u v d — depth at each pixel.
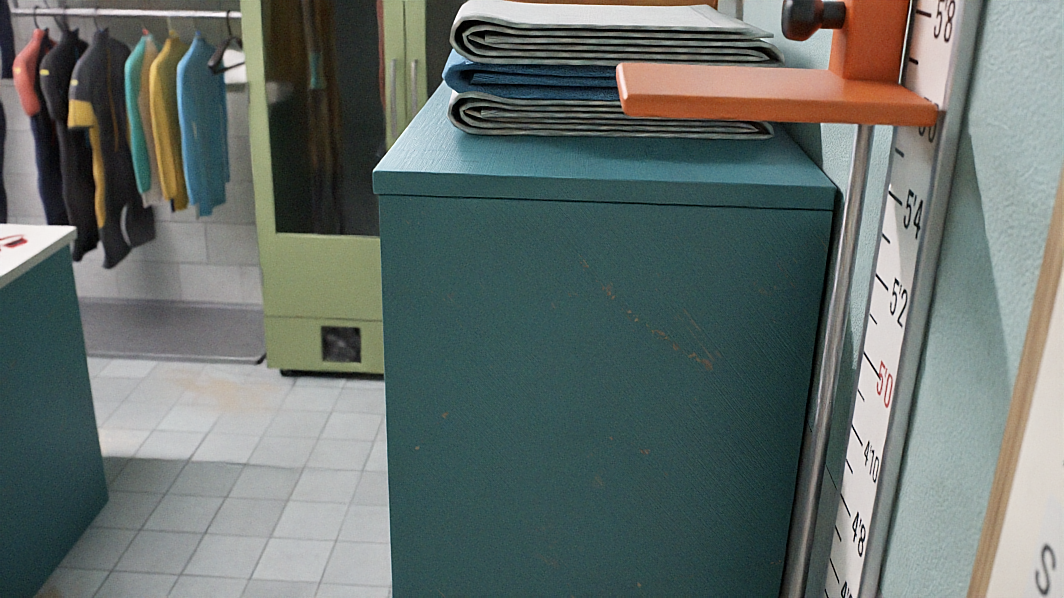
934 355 0.523
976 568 0.430
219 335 4.344
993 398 0.448
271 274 3.799
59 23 4.191
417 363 0.780
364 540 2.980
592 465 0.805
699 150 0.809
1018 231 0.429
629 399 0.782
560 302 0.755
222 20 4.212
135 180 4.259
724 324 0.755
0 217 4.174
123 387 3.871
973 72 0.485
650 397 0.780
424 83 3.506
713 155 0.794
